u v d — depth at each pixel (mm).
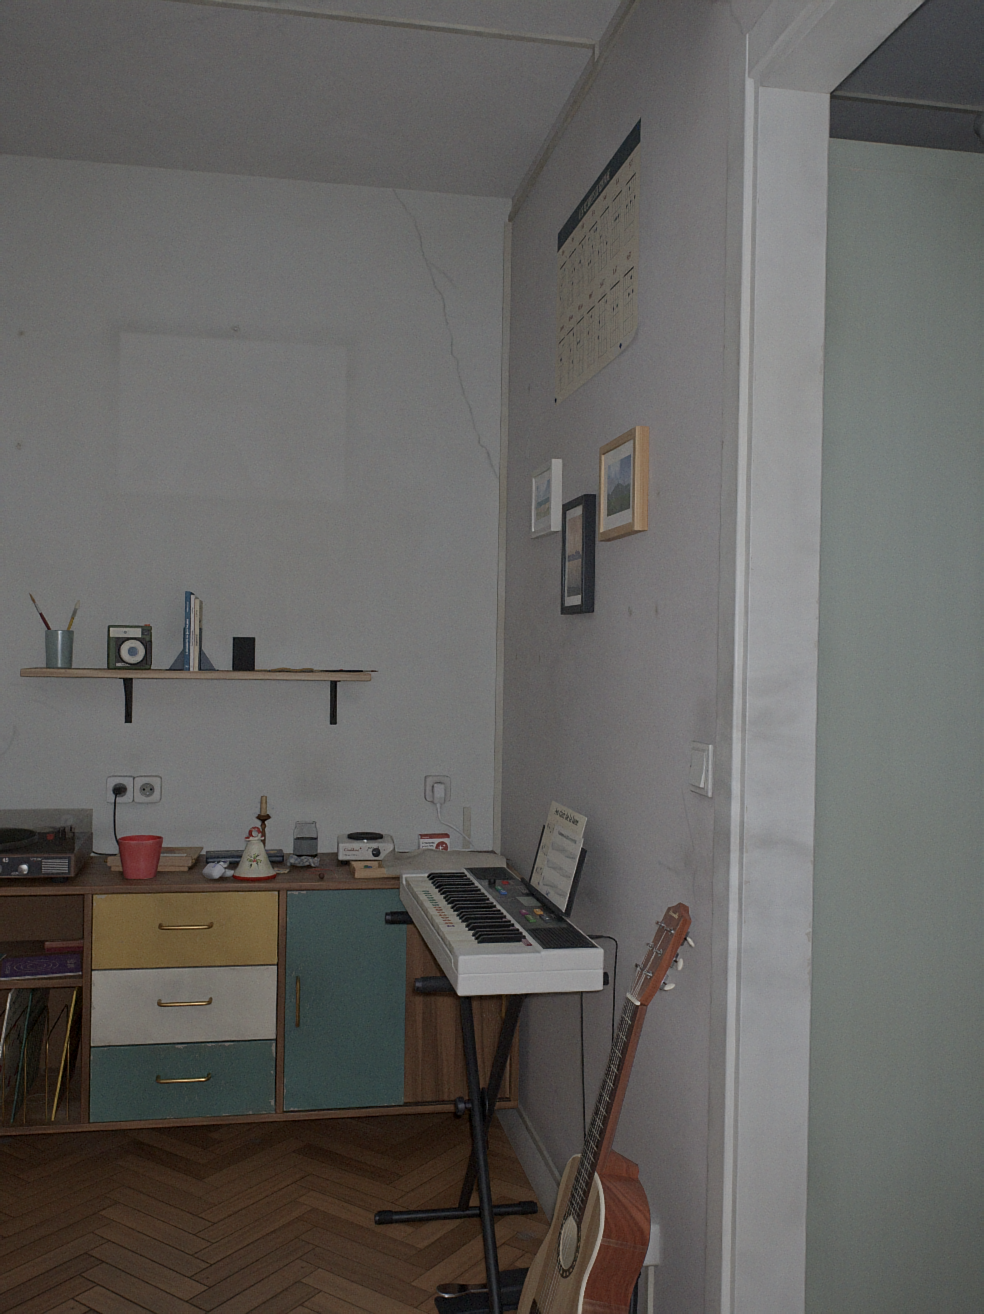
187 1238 2612
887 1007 1781
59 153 3152
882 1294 1785
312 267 3313
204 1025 2861
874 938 1776
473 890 2545
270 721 3307
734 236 1724
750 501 1681
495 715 3413
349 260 3332
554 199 2897
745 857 1685
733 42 1782
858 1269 1778
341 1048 2927
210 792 3279
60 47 2590
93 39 2553
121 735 3235
